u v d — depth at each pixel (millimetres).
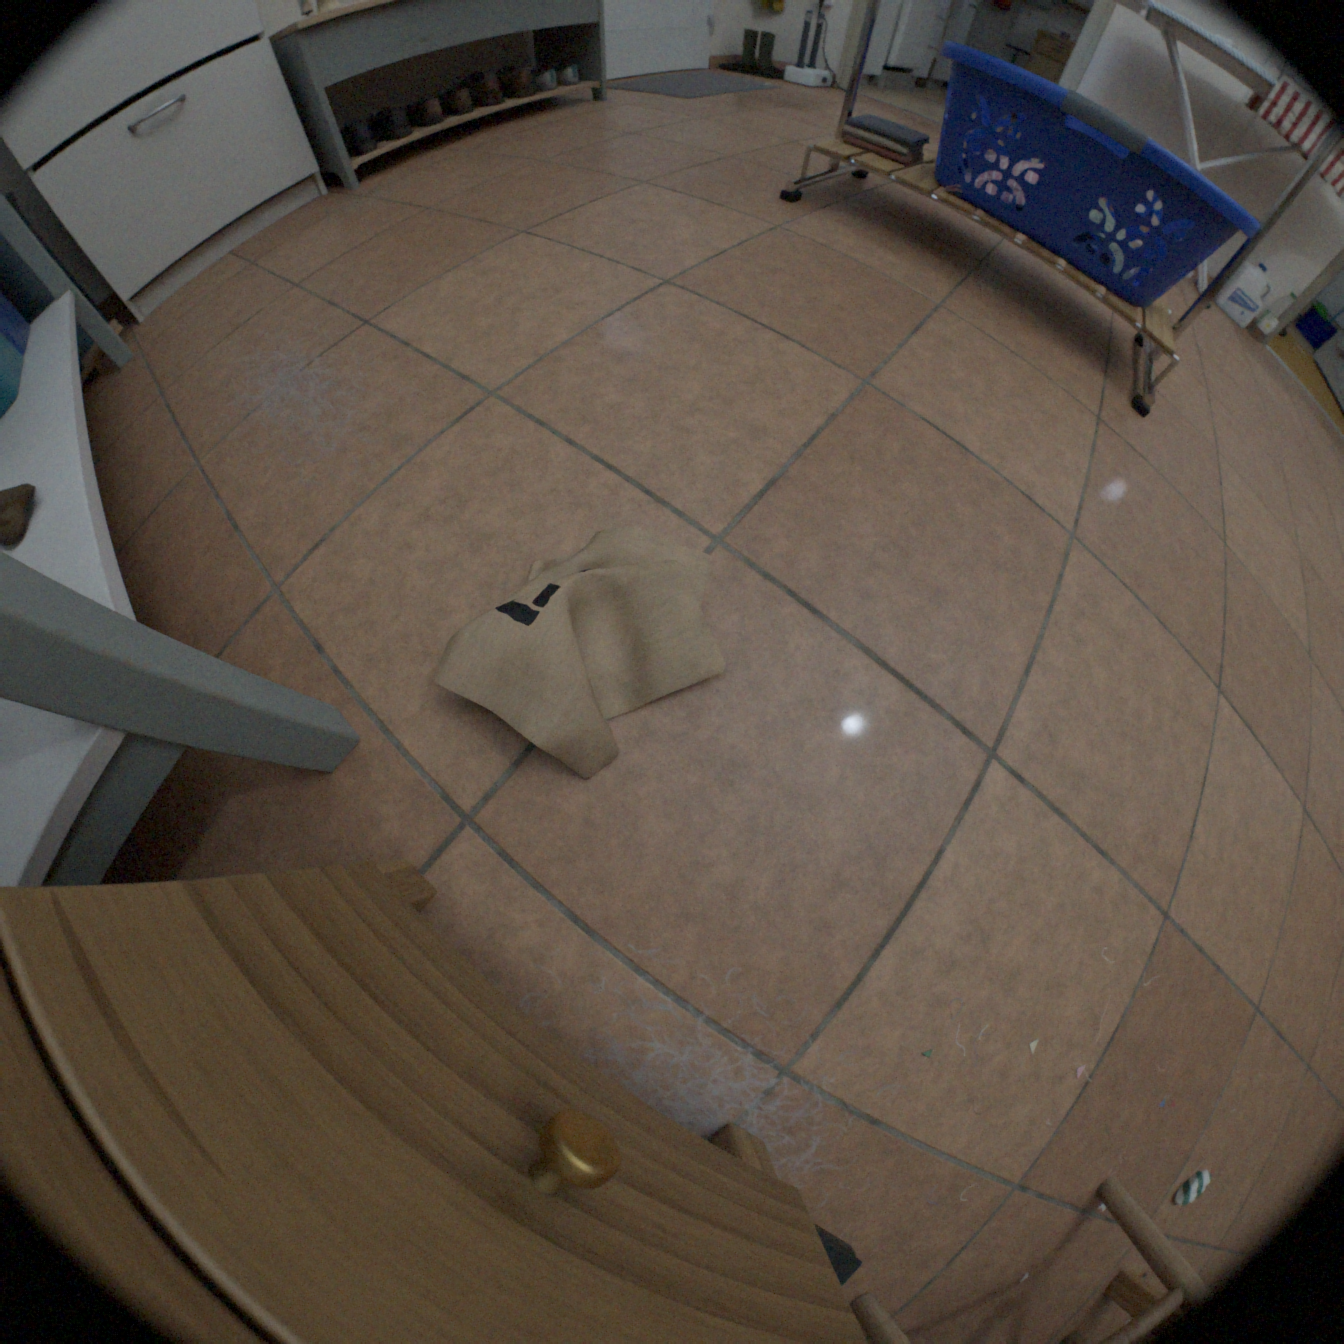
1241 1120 192
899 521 455
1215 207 259
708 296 578
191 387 535
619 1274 86
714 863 345
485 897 330
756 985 313
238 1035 88
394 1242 61
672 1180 154
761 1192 173
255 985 111
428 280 599
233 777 346
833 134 998
